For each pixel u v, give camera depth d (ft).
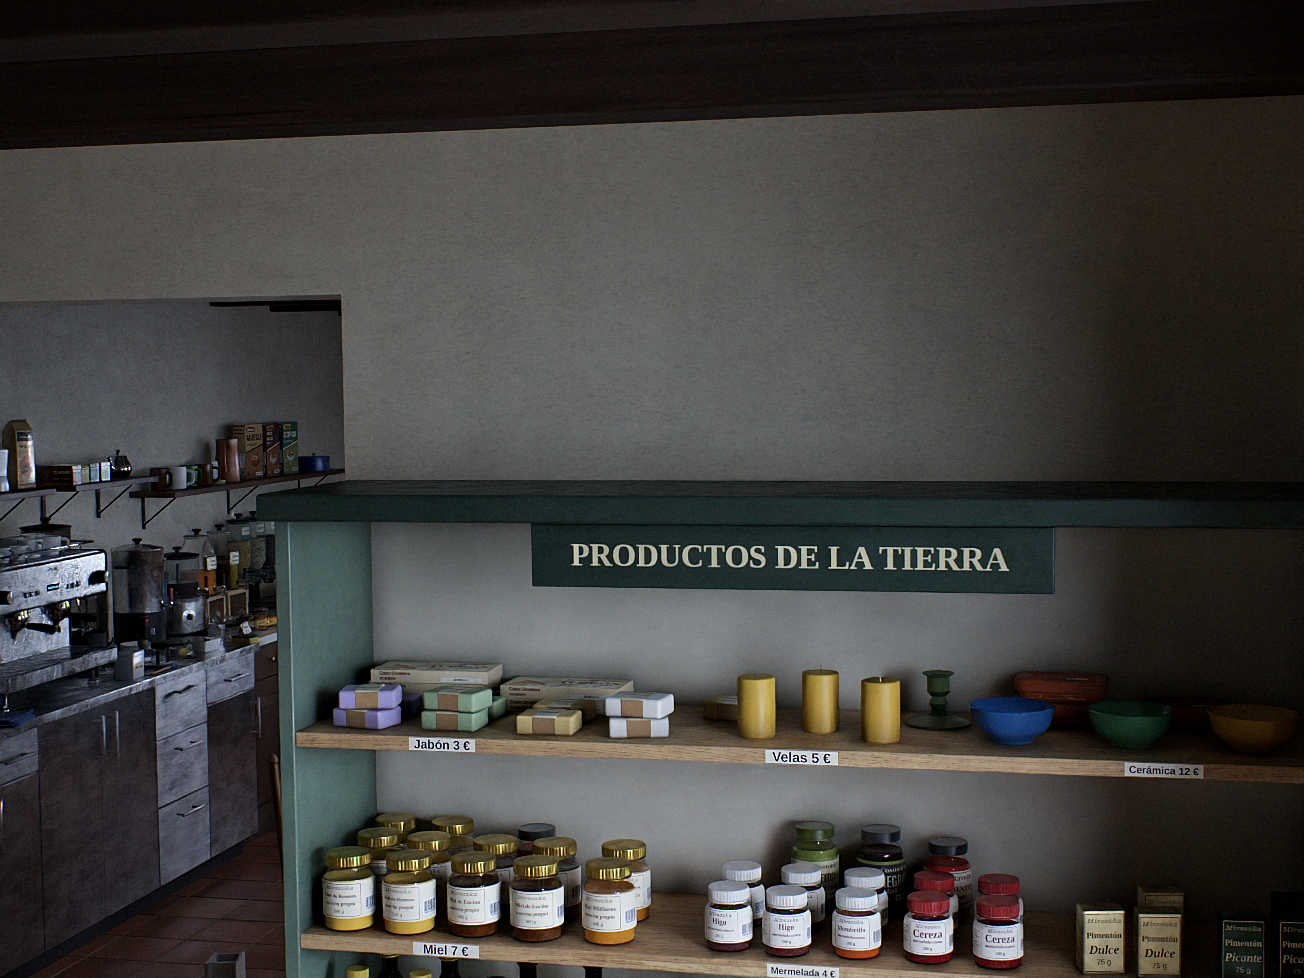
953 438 9.206
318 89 7.708
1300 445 8.840
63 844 20.880
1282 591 8.850
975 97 7.188
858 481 9.241
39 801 20.400
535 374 9.679
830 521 8.203
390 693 8.975
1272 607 8.865
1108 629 9.043
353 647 9.636
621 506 8.412
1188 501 7.858
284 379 31.524
